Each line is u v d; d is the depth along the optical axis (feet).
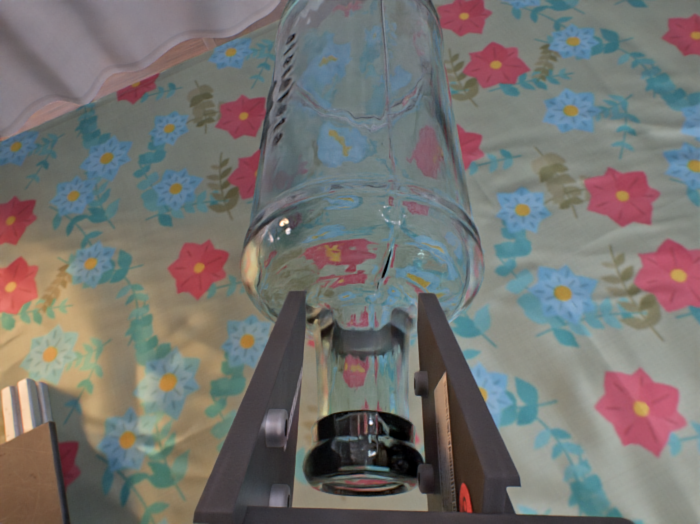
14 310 1.253
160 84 1.521
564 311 1.047
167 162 1.385
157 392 1.105
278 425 0.252
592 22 1.370
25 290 1.273
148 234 1.291
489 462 0.214
